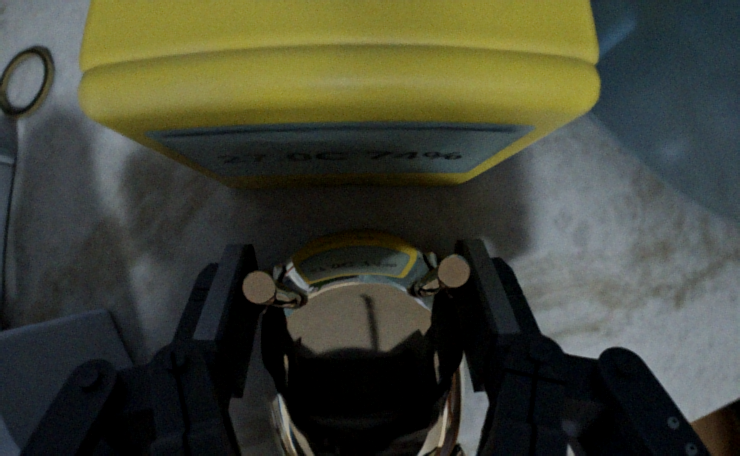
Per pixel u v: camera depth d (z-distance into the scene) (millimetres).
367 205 134
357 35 51
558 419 66
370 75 51
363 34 51
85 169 130
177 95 50
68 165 130
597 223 137
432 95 52
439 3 51
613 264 136
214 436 59
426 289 94
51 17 132
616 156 138
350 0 50
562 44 52
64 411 63
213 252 131
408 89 52
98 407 65
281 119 59
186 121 56
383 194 134
